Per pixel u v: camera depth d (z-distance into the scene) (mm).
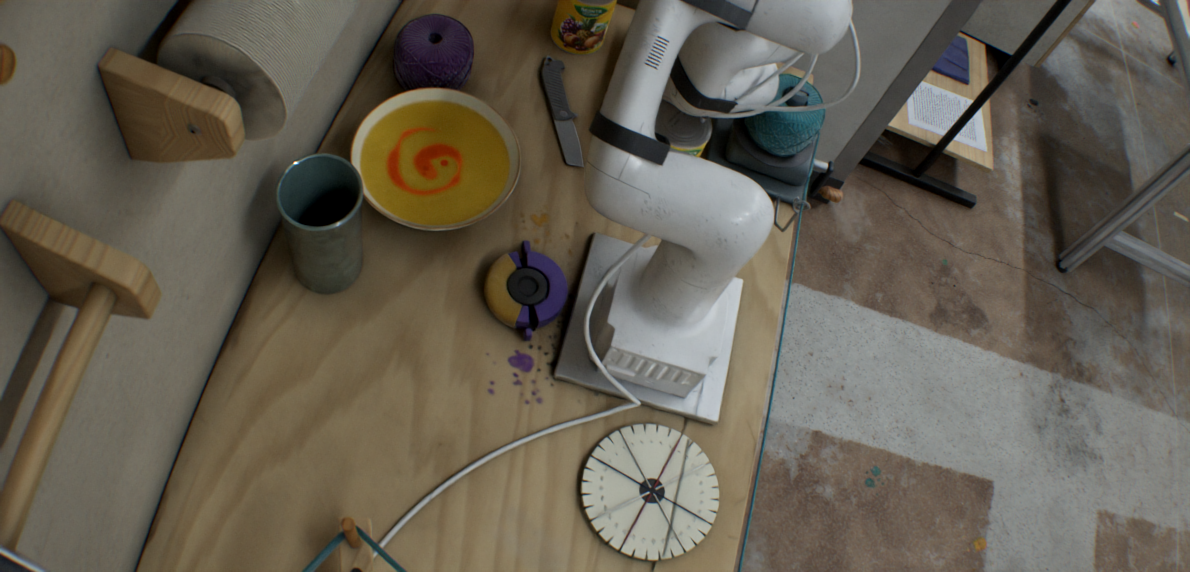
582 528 868
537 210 1031
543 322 945
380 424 865
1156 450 2061
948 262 2158
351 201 874
